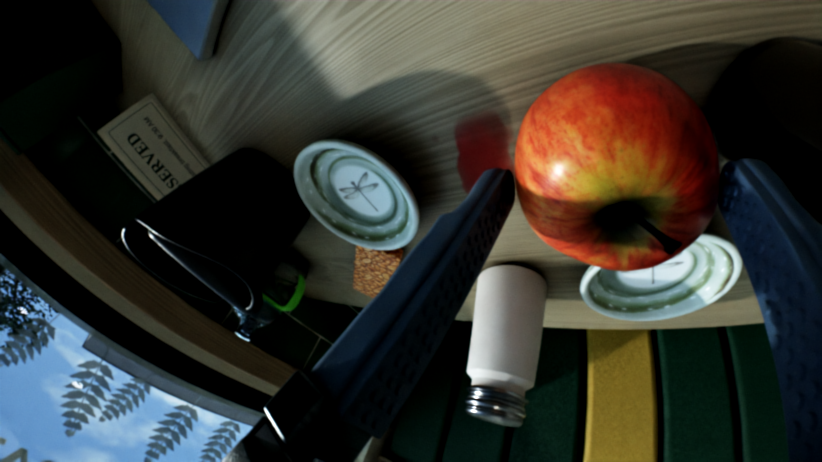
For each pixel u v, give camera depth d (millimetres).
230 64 136
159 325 274
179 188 149
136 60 159
